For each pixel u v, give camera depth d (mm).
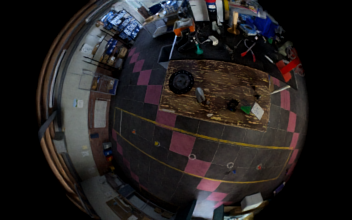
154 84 1920
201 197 1140
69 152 1009
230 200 729
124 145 2414
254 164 776
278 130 580
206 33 654
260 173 599
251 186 595
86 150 1933
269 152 626
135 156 2140
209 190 1110
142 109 2041
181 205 1310
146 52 2211
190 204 1098
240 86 532
